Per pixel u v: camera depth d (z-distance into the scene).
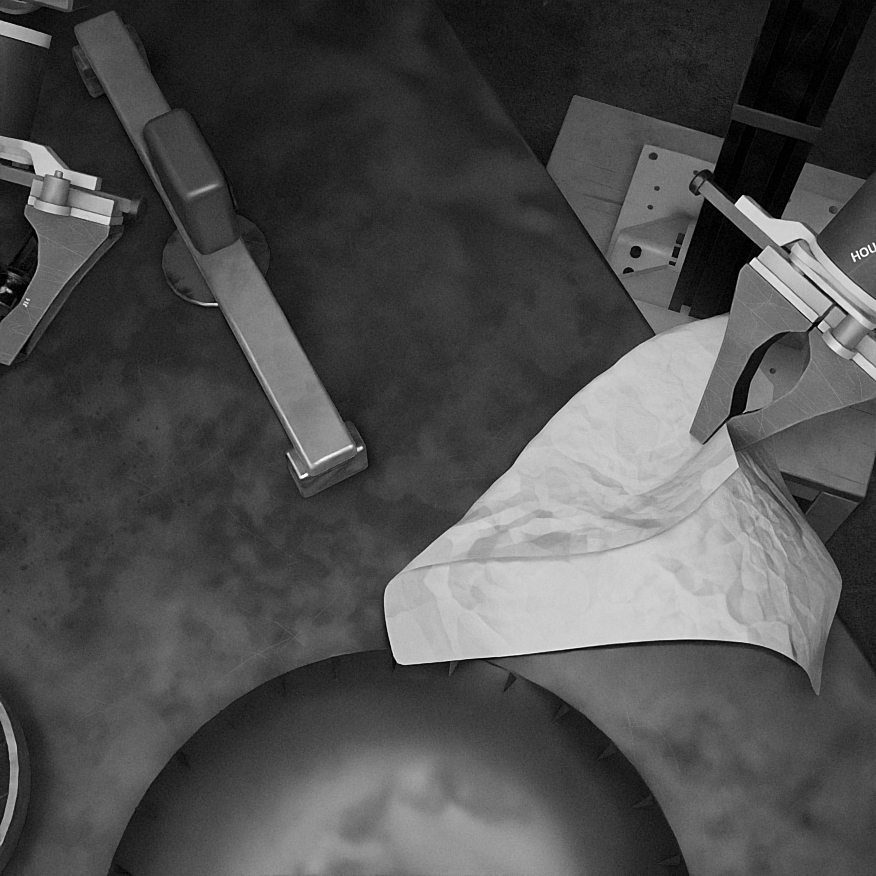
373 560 0.724
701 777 0.681
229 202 0.699
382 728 0.631
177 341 0.772
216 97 0.835
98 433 0.751
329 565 0.723
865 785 0.679
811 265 0.606
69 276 0.656
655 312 1.246
